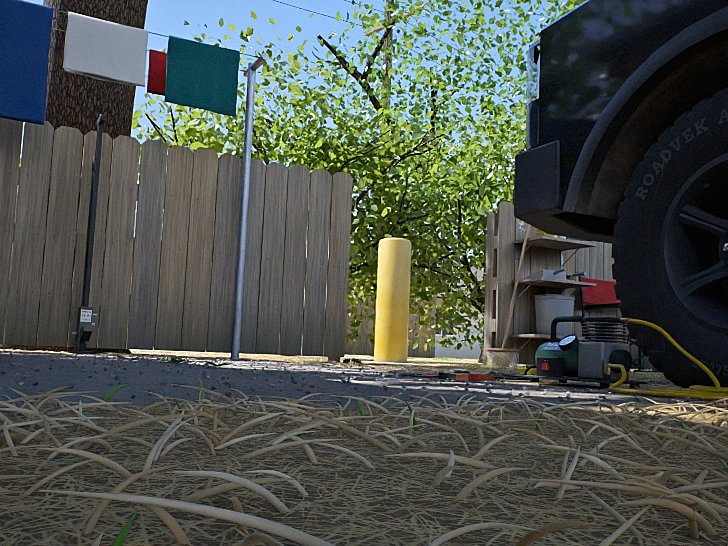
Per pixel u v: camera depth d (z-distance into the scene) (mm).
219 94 3955
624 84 2149
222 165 4242
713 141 1916
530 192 2497
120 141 3974
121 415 628
